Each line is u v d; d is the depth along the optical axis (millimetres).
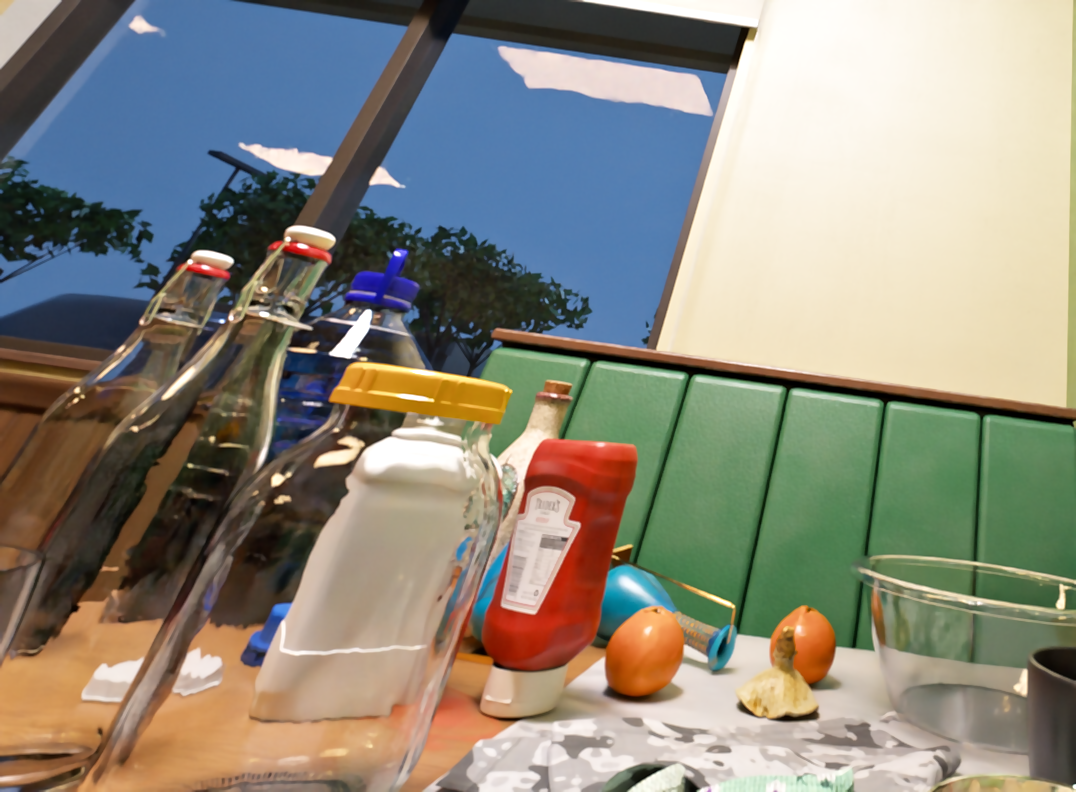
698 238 1539
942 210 1622
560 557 459
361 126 1663
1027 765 462
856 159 1663
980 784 249
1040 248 1601
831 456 1207
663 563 1091
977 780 249
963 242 1591
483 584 547
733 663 598
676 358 1273
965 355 1474
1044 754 291
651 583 621
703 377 1265
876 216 1601
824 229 1575
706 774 336
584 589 457
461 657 519
